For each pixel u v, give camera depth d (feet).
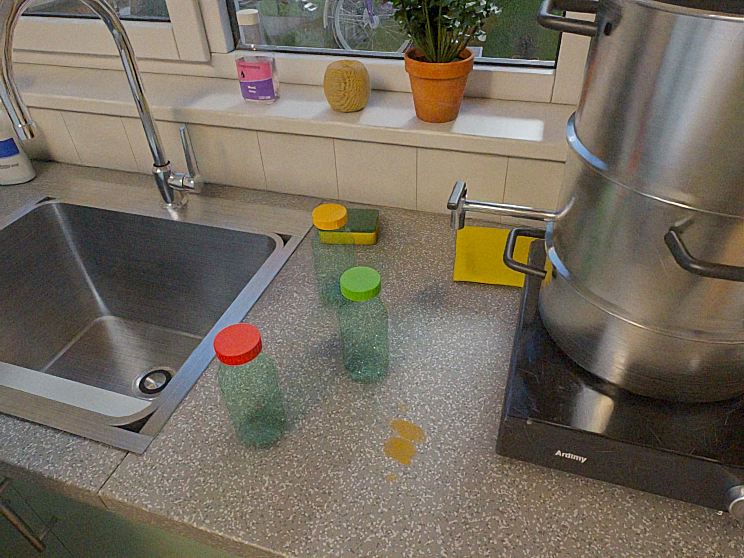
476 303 2.483
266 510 1.731
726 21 1.083
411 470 1.824
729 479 1.578
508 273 2.600
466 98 3.118
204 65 3.544
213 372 2.207
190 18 3.292
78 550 2.859
